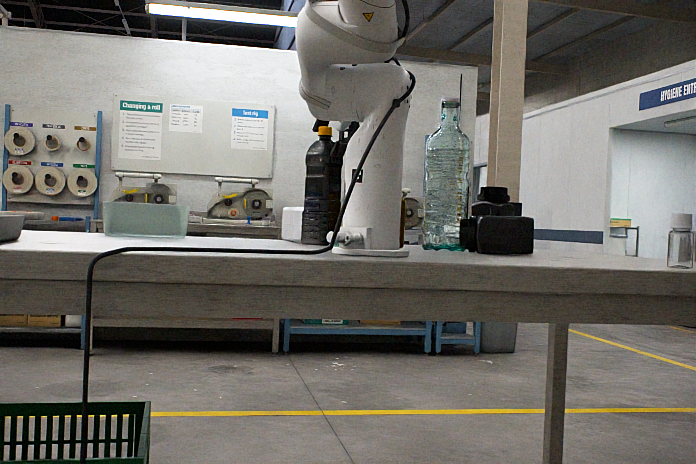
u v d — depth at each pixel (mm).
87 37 5375
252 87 5611
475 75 5953
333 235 1126
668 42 15079
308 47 1135
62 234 1598
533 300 1142
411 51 18385
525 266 1089
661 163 12639
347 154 1208
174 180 5512
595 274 1110
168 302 1036
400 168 1204
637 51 16157
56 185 5270
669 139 12660
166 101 5475
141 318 4926
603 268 1114
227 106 5562
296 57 5672
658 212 12645
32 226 5326
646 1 14174
